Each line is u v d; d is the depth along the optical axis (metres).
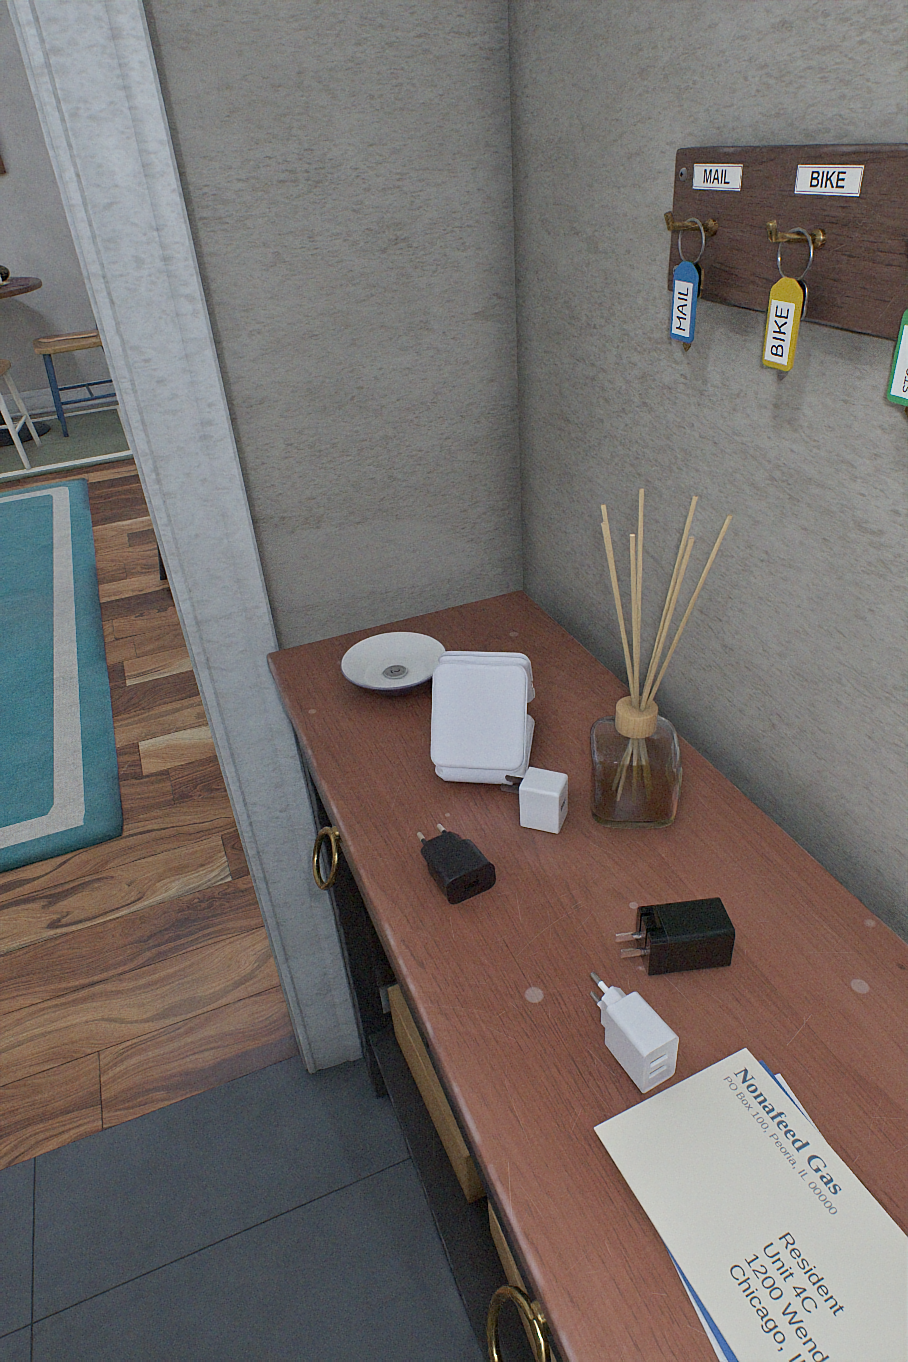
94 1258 1.174
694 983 0.545
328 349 0.852
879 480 0.516
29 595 2.971
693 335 0.588
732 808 0.678
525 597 1.001
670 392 0.689
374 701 0.840
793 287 0.491
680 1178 0.442
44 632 2.731
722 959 0.547
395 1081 1.190
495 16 0.765
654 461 0.735
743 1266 0.406
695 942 0.535
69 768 2.114
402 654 0.893
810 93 0.491
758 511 0.626
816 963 0.551
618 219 0.693
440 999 0.548
